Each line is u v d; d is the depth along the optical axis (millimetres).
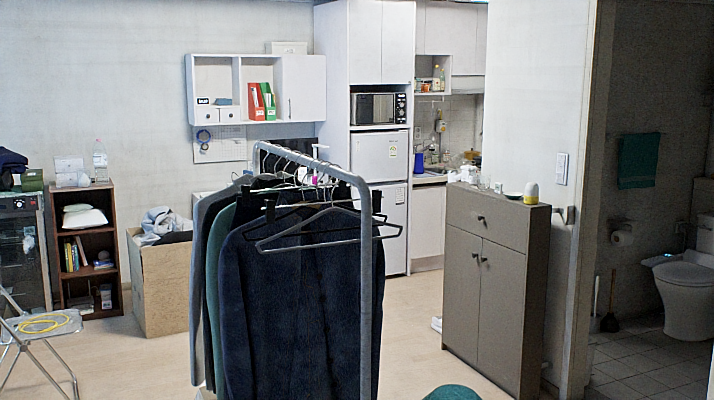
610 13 2957
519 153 3507
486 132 3761
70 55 4565
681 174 4451
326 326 1813
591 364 3501
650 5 4022
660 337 4158
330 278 1790
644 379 3598
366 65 4846
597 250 4231
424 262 5503
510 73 3517
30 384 3538
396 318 4472
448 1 5442
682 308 4047
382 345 4037
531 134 3404
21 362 3802
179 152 5028
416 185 5295
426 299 4839
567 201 3203
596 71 2991
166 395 3420
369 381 1462
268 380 1797
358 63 4814
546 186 3333
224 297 1669
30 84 4490
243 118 5185
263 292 1726
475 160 5768
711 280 3940
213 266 1812
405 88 5145
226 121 4891
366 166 4992
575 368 3309
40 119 4559
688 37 4224
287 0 5162
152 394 3430
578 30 3037
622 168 4070
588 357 3474
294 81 5046
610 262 4307
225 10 4975
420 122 5934
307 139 5350
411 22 4942
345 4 4707
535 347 3291
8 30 4371
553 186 3285
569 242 3215
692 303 4004
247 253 1668
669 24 4126
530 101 3388
